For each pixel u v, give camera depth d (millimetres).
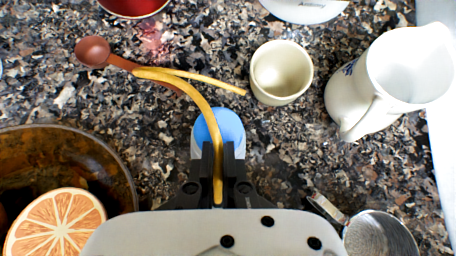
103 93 317
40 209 249
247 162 308
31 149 298
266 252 99
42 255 241
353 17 362
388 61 297
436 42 251
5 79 314
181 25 344
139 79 323
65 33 331
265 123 320
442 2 381
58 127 305
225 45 341
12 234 244
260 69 315
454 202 319
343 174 311
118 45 332
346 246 292
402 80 300
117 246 100
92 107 312
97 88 318
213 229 107
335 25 357
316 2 311
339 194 306
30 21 332
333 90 299
